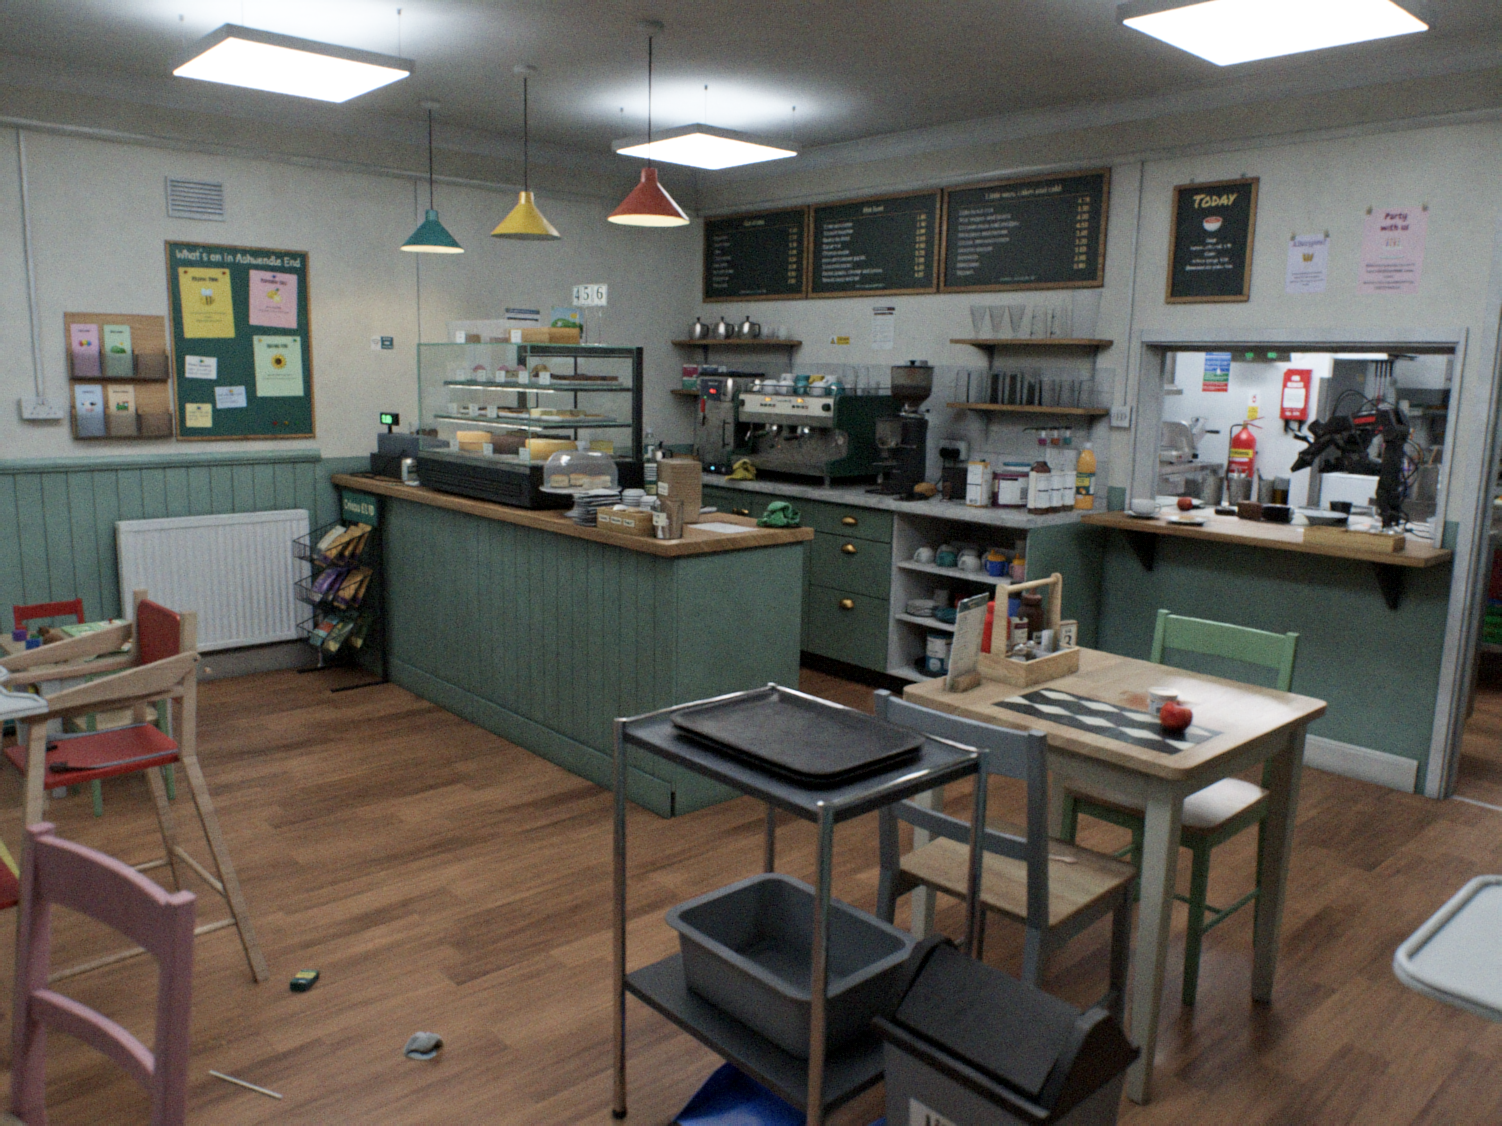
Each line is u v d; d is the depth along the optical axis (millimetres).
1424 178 3873
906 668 5216
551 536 4093
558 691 4166
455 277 5737
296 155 5119
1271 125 4233
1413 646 4047
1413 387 7939
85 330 4651
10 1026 2471
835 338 5982
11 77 4358
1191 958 2653
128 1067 1397
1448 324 3864
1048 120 4904
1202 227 4460
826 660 5548
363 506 5174
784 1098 1857
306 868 3291
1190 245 4503
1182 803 2203
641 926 3000
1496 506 5278
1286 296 4257
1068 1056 1616
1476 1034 2567
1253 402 7581
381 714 4744
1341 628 4227
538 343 4150
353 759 4201
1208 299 4461
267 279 5111
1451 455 3882
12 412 4527
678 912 2158
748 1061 1928
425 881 3229
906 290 5574
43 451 4620
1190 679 2746
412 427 5653
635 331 6531
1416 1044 2526
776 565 3885
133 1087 2278
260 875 3238
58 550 4707
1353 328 4076
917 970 1831
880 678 5295
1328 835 3692
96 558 4809
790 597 3953
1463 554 3887
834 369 6013
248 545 5136
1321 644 4287
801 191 6063
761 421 5733
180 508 5009
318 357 5328
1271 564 4399
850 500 5177
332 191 5262
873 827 3688
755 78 4469
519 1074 2359
